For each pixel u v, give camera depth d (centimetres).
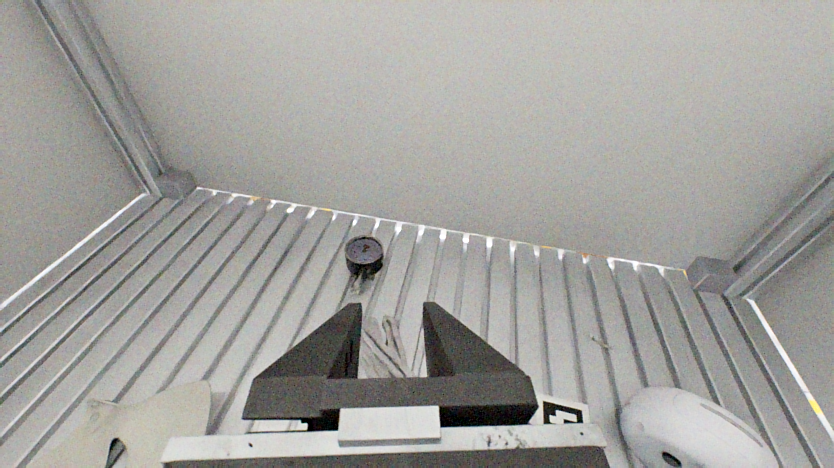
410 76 41.5
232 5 40.1
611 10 33.5
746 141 39.0
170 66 46.9
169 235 53.8
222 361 39.5
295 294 46.6
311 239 54.0
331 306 45.5
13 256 43.8
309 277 48.7
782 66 33.8
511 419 8.9
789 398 39.4
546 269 51.8
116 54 47.3
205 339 41.4
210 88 48.0
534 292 48.6
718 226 46.8
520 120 42.4
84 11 43.4
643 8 32.9
